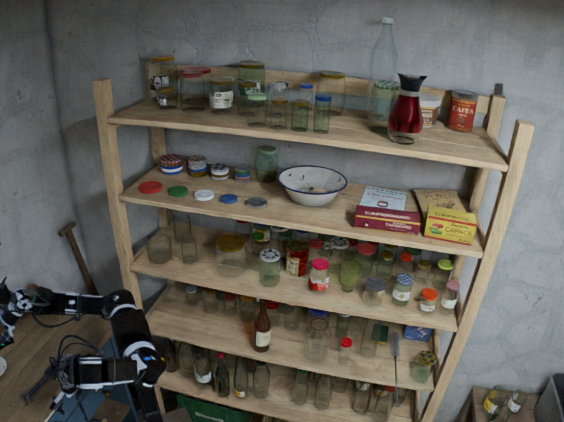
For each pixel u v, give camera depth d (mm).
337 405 1847
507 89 1311
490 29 1241
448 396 2008
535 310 1668
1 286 1177
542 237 1511
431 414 1563
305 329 1780
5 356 1480
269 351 1661
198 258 1649
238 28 1447
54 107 1758
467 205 1476
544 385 1839
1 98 1441
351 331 1776
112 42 1577
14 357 1483
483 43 1268
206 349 2120
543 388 1850
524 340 1744
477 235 1290
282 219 1333
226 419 1995
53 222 1880
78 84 1701
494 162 1079
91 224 2052
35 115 1650
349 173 1602
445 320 1378
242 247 1534
